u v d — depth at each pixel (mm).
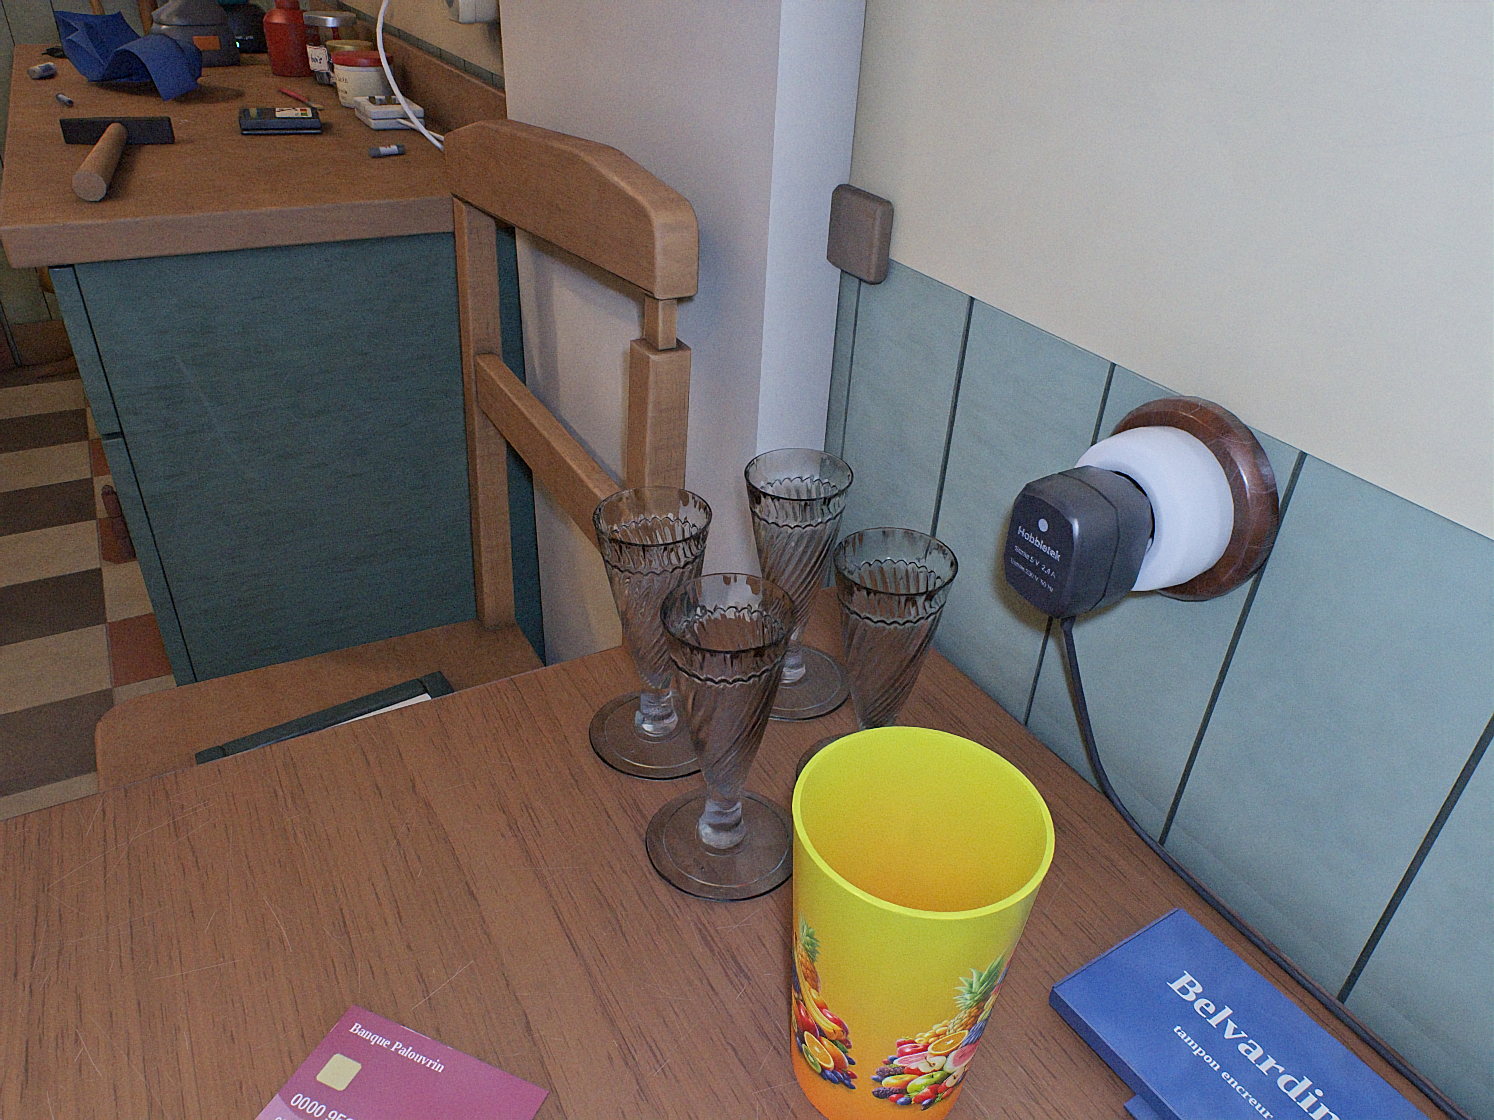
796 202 583
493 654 1069
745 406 654
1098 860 480
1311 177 363
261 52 1664
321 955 416
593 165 622
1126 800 515
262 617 1092
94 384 911
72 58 1326
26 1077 368
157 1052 379
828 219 599
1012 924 307
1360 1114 369
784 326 620
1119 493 399
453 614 1207
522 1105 368
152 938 419
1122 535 395
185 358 935
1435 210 331
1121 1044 387
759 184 580
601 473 764
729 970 420
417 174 1026
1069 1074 390
